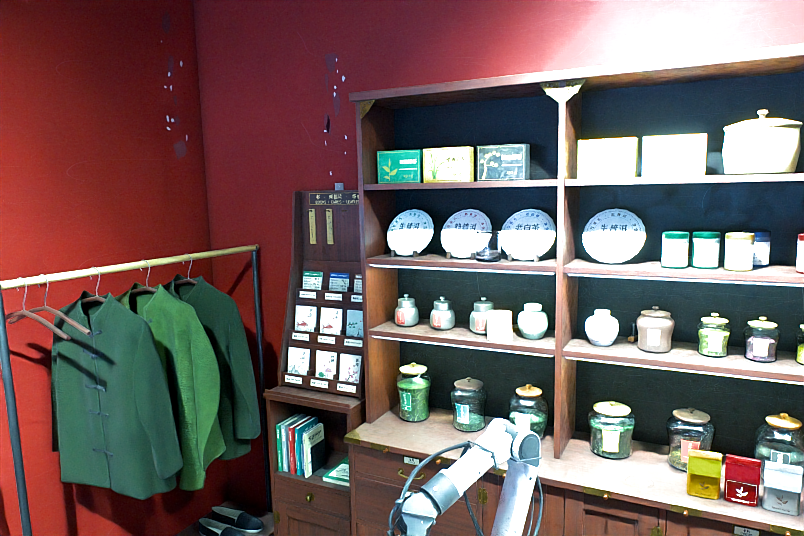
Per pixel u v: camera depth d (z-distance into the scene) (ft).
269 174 8.667
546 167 6.792
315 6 7.917
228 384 7.493
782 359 5.690
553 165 6.752
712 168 6.030
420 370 7.406
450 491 3.446
